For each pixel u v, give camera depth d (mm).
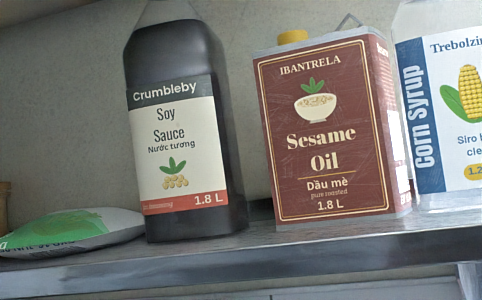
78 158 970
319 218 634
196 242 654
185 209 664
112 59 948
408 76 576
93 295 961
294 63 643
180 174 666
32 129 1002
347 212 622
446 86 561
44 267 628
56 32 985
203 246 601
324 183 631
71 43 974
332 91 627
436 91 563
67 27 977
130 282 591
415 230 497
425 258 494
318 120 633
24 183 1008
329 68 628
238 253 551
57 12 981
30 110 1003
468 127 555
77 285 613
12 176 1017
